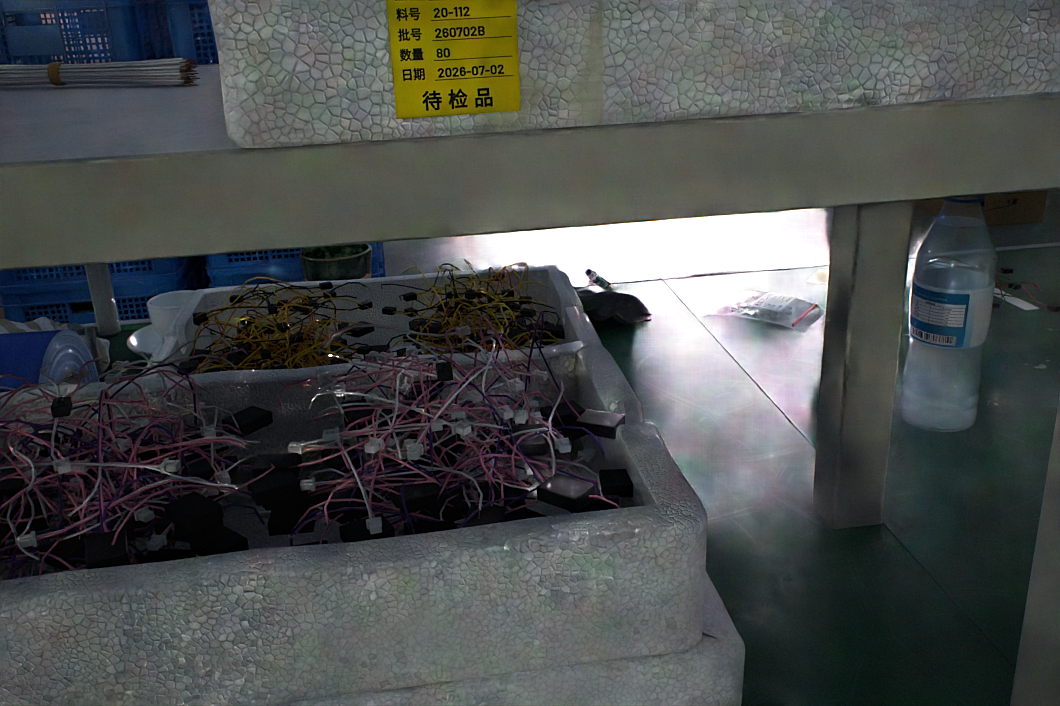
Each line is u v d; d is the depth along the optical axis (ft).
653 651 1.637
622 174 1.212
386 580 1.516
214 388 2.155
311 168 1.158
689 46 1.191
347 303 3.532
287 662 1.545
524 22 1.147
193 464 2.024
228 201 1.158
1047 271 4.319
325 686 1.571
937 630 2.148
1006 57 1.265
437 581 1.529
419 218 1.196
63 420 1.717
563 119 1.195
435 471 1.860
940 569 2.351
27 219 1.135
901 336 3.701
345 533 1.722
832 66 1.228
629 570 1.571
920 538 2.472
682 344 3.715
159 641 1.499
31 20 10.188
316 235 1.186
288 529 1.827
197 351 3.205
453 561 1.521
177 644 1.505
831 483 2.504
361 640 1.549
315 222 1.181
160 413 2.157
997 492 2.659
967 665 2.044
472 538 1.554
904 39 1.232
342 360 3.057
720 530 2.540
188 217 1.158
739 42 1.199
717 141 1.215
